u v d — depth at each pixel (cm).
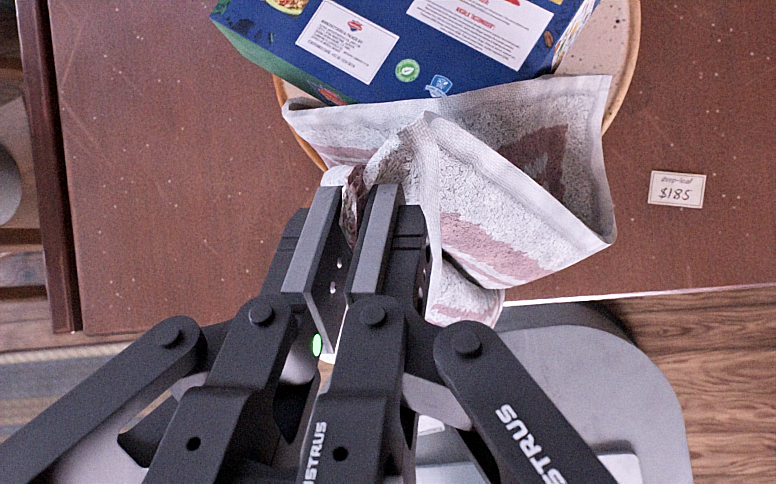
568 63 33.0
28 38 42.9
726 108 32.3
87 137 39.9
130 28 39.1
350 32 24.9
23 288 119.9
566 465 9.4
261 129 37.5
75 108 40.0
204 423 10.5
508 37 23.7
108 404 11.7
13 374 127.2
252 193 37.7
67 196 43.5
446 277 20.9
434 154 16.4
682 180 32.7
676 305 101.7
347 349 11.7
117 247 39.7
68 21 39.9
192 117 38.4
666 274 33.1
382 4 24.8
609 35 32.1
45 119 42.8
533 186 19.9
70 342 124.8
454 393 10.9
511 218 20.3
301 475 9.5
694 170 32.7
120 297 39.7
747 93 32.1
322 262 13.8
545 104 25.3
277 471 10.4
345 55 24.7
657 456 74.6
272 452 11.7
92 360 123.4
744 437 100.2
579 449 9.5
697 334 101.2
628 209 33.4
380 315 11.9
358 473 9.3
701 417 101.4
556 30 23.4
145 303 39.4
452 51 24.0
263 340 12.2
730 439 100.6
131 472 12.5
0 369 127.8
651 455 74.7
